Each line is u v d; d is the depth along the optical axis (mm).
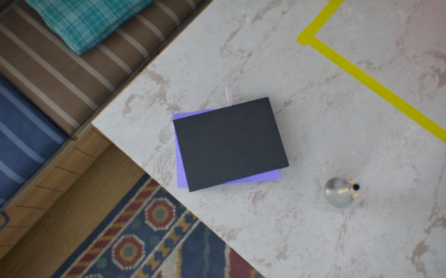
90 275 1401
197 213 749
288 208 752
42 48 1219
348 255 726
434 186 765
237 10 887
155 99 821
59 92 1174
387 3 892
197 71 841
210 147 749
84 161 1406
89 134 1294
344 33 869
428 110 813
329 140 793
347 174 772
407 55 852
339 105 816
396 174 772
